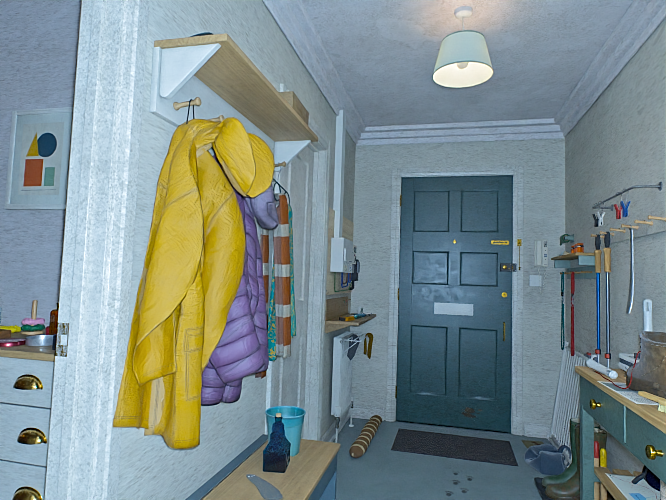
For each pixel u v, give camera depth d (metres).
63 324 1.101
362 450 2.997
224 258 1.328
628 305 2.177
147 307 1.143
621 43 2.354
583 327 3.095
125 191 1.129
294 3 2.133
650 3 2.023
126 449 1.175
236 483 1.541
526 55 2.634
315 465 1.710
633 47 2.285
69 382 1.071
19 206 1.985
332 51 2.665
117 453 1.115
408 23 2.348
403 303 3.864
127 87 1.137
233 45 1.237
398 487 2.594
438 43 2.535
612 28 2.329
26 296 1.971
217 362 1.377
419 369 3.805
